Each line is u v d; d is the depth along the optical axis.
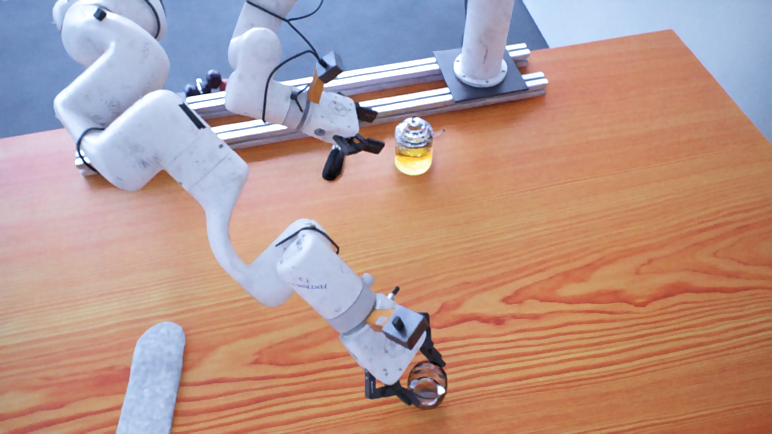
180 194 1.159
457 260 1.066
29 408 0.906
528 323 0.990
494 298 1.019
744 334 0.977
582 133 1.256
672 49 1.425
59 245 1.087
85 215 1.128
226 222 0.747
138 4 0.882
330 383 0.929
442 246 1.084
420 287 1.032
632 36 1.456
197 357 0.955
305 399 0.914
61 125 2.478
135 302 1.016
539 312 1.003
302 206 1.140
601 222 1.116
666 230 1.104
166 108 0.709
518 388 0.924
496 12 1.131
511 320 0.994
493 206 1.139
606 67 1.385
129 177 0.716
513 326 0.987
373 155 1.219
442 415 0.899
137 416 0.889
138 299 1.019
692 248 1.080
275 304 0.796
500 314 1.001
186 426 0.889
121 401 0.912
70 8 0.866
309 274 0.718
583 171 1.192
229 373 0.939
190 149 0.720
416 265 1.059
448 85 1.280
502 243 1.087
